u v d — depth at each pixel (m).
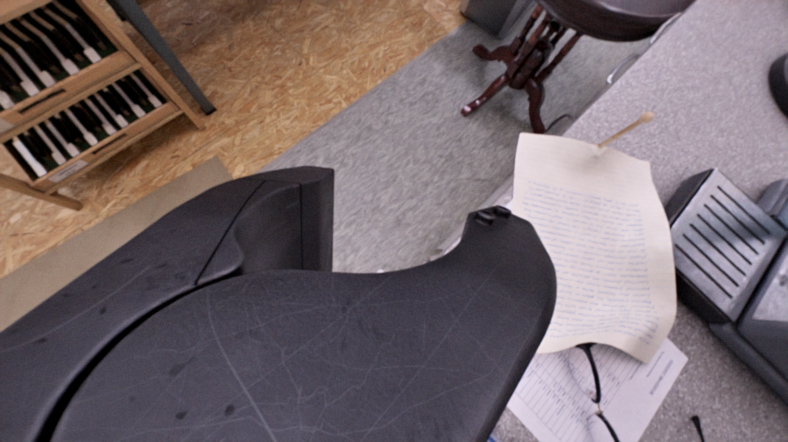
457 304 0.056
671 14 0.833
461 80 1.553
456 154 1.443
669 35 0.536
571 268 0.401
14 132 0.837
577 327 0.372
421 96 1.499
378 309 0.053
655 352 0.374
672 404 0.375
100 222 1.171
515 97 1.570
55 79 0.865
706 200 0.411
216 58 1.409
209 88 1.368
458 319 0.053
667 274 0.381
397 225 1.320
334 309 0.052
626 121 0.476
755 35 0.565
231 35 1.449
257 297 0.052
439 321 0.052
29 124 0.848
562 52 1.201
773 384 0.381
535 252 0.081
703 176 0.424
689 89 0.510
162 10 1.436
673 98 0.500
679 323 0.402
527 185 0.424
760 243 0.405
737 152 0.489
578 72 1.665
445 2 1.669
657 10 0.830
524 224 0.104
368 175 1.360
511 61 1.428
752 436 0.377
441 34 1.611
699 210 0.405
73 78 0.846
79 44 0.905
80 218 1.167
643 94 0.494
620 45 1.756
